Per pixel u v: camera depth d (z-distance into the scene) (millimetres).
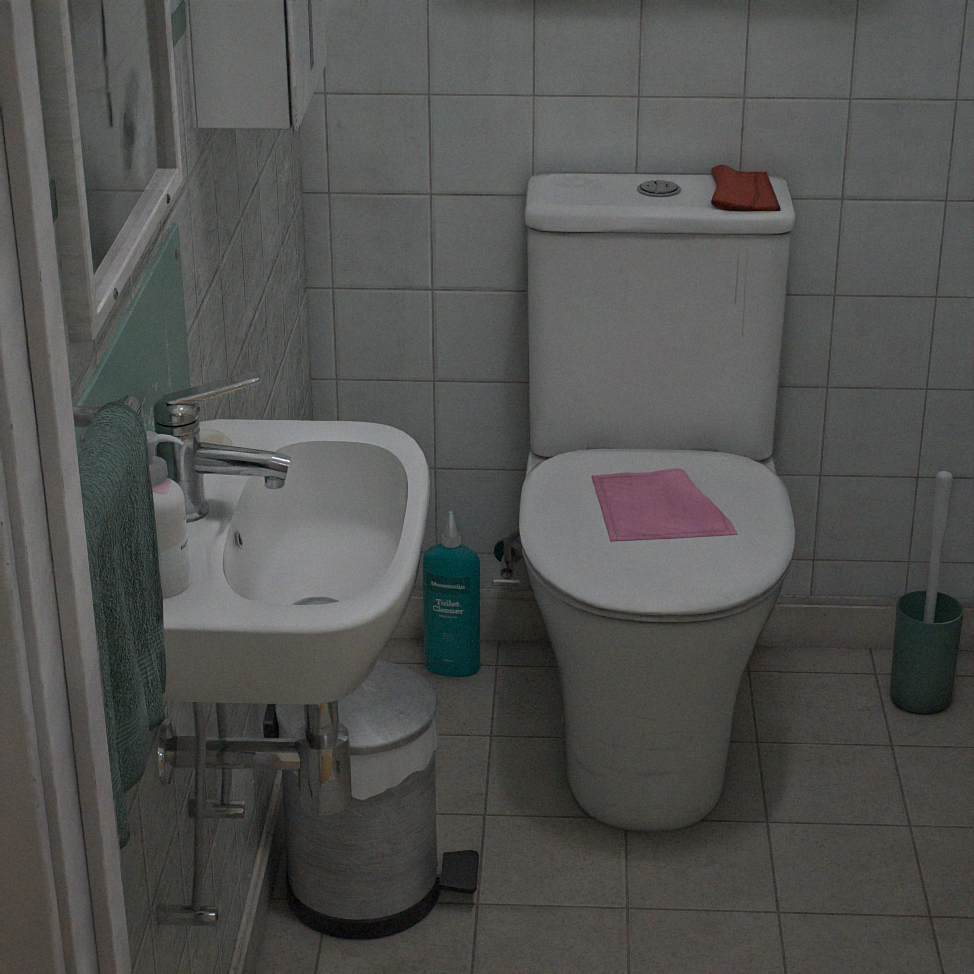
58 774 1095
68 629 1090
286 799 2666
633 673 2688
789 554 2694
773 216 2831
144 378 1930
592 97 2950
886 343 3101
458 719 3152
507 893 2777
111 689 1448
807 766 3038
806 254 3043
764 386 2956
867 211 3008
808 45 2901
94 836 1152
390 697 2617
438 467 3233
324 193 3036
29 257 995
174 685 1826
